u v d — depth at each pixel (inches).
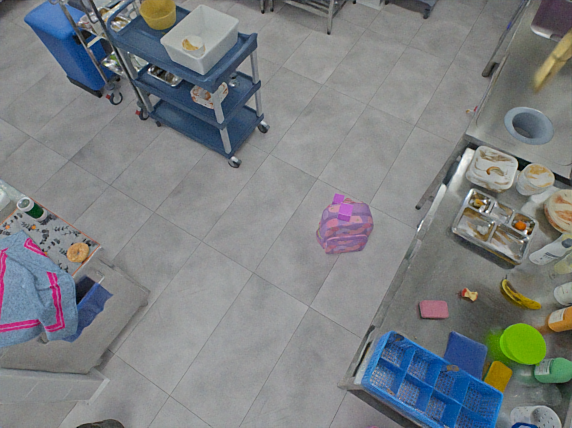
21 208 62.07
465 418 52.52
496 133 76.27
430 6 140.62
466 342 56.34
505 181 67.27
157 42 89.19
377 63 133.35
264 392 85.17
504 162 69.42
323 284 96.67
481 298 60.38
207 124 111.29
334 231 89.24
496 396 49.91
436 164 113.74
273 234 103.01
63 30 103.46
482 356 55.89
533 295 60.62
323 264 99.12
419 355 54.97
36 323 58.87
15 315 58.67
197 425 82.13
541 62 85.70
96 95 124.72
